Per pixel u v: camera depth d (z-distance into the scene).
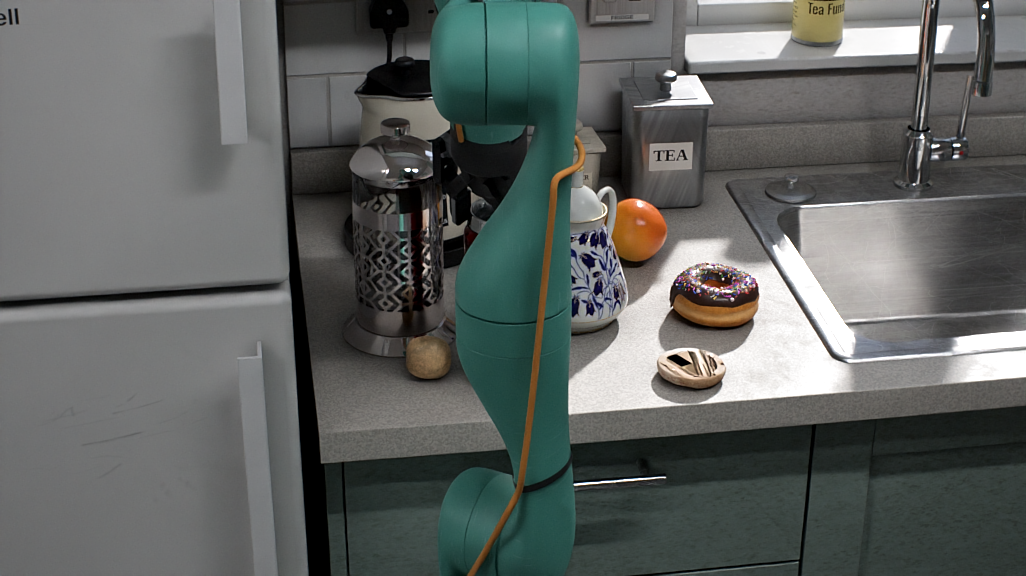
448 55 1.332
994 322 2.500
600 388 1.991
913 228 2.454
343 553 2.023
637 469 2.037
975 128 2.557
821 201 2.429
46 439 1.843
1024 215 2.475
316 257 2.268
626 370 2.026
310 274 2.226
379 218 1.989
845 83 2.512
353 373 2.013
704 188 2.467
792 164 2.535
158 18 1.668
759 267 2.257
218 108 1.717
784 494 2.086
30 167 1.711
